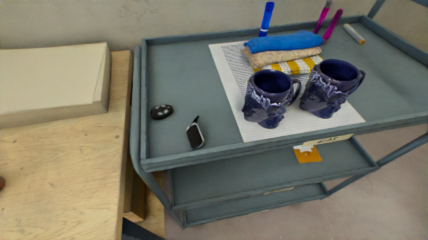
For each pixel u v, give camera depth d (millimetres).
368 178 1315
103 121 479
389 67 546
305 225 1136
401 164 1380
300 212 1180
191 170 730
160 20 625
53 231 333
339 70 394
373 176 1324
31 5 541
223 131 412
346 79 390
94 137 449
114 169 401
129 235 463
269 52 517
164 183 1285
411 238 1108
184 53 590
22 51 571
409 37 909
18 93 468
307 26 674
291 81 344
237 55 584
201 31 679
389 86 499
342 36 648
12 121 450
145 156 352
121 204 375
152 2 582
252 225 1134
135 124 395
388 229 1131
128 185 799
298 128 418
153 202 955
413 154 1429
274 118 397
